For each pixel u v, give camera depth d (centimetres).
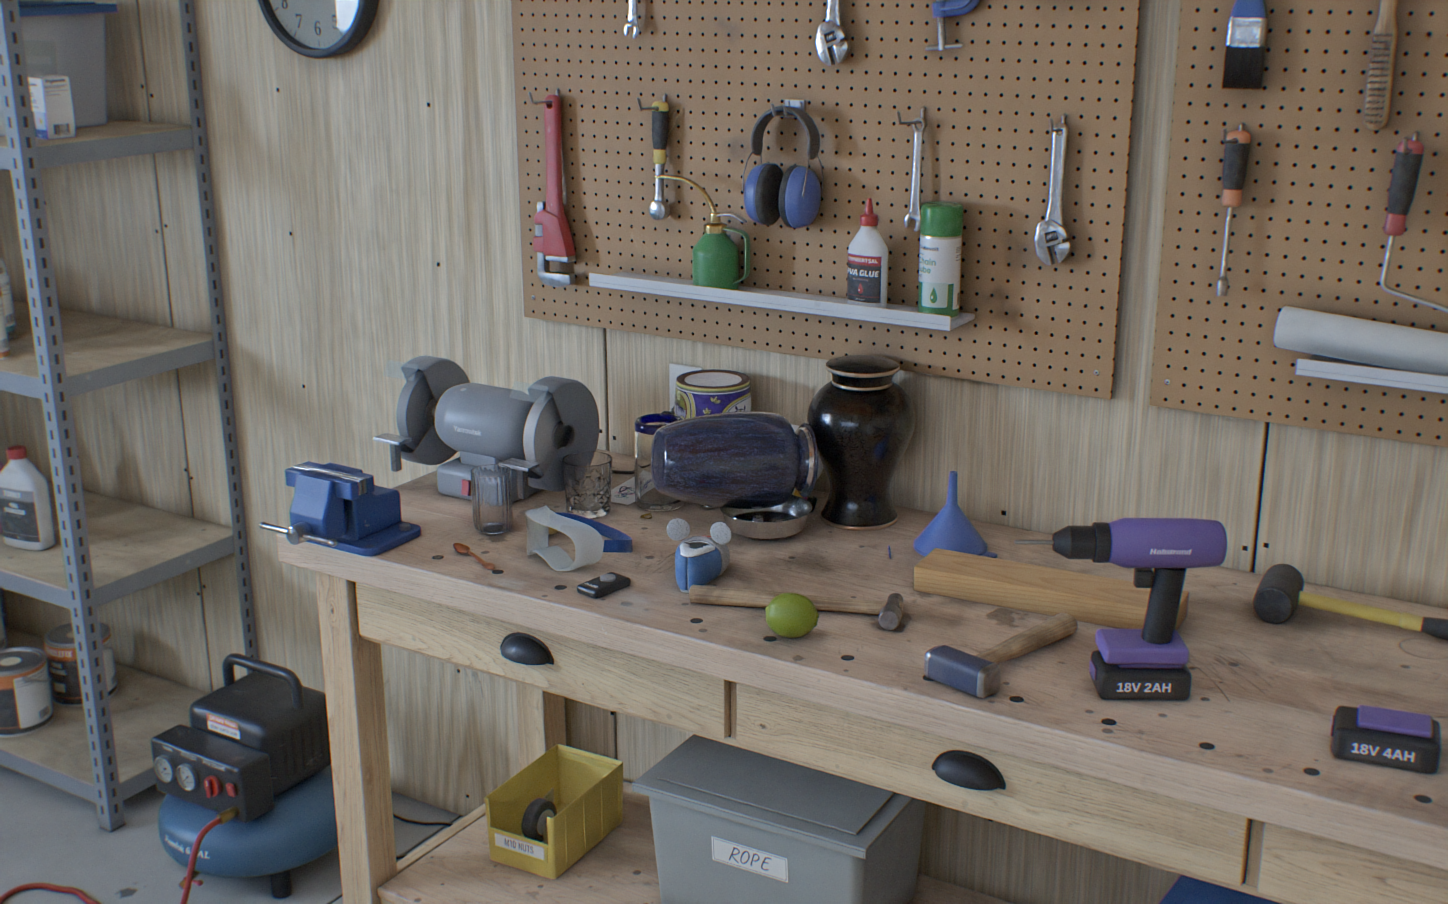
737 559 251.9
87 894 327.1
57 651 381.0
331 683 273.6
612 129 284.3
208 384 363.2
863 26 253.9
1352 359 221.5
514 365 313.6
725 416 257.7
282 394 351.0
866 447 257.3
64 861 338.9
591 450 278.4
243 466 364.1
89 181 366.9
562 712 324.5
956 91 248.5
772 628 221.7
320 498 250.5
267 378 352.3
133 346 346.4
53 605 418.3
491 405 273.6
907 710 207.5
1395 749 186.0
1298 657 216.2
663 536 261.8
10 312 349.9
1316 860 189.2
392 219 320.7
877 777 219.6
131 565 348.4
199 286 356.3
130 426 382.1
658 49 275.0
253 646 376.7
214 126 340.7
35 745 366.7
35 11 322.1
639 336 295.8
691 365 291.3
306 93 324.2
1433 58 212.3
